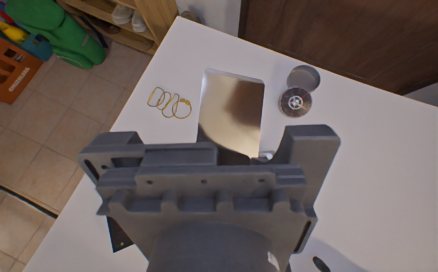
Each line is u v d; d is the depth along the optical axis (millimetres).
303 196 68
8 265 1158
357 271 427
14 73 1323
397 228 442
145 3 907
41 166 1276
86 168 81
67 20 1092
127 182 71
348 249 436
